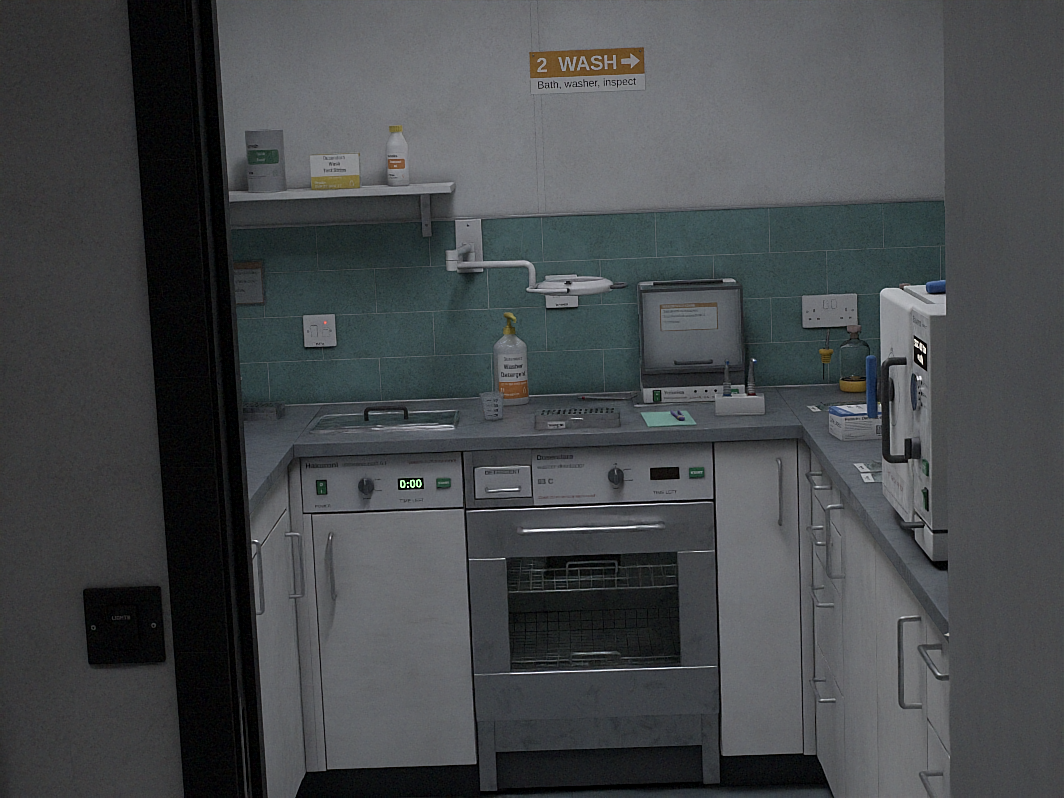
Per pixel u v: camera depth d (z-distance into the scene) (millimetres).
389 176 4999
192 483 2111
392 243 5144
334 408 5135
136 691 2162
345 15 5062
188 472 2109
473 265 4839
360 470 4638
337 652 4708
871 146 5090
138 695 2162
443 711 4726
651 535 4650
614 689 4710
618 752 4792
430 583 4678
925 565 3198
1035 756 1786
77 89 2061
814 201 5115
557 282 4738
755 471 4622
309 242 5147
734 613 4676
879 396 3434
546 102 5087
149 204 2065
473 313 5169
